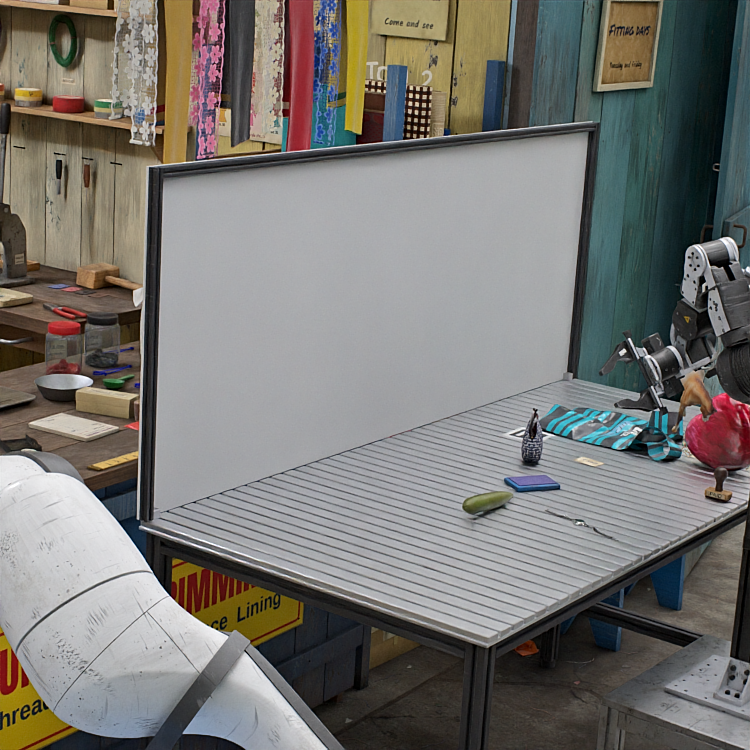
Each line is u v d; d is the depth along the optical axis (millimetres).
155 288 3105
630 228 4986
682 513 3453
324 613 4174
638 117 4891
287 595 3040
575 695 4475
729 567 5476
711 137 5341
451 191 3862
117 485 3449
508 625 2834
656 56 4911
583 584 3036
